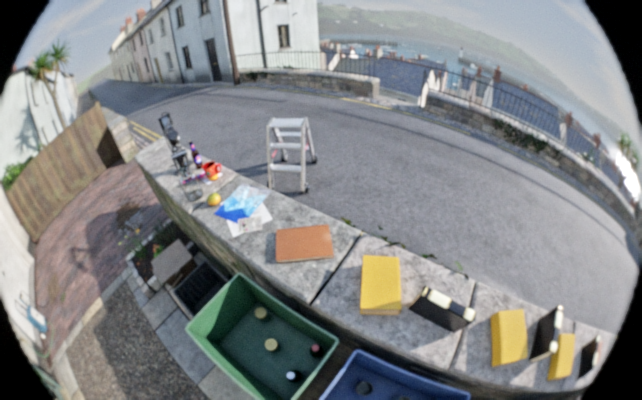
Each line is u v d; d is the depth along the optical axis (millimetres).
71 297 1407
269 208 1170
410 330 675
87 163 3144
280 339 1040
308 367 921
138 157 1783
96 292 1575
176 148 1124
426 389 656
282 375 887
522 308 614
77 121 2585
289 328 1088
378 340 670
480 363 510
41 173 1988
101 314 1393
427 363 586
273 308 1041
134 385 957
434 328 664
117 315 1440
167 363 1214
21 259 1176
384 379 838
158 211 2558
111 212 2583
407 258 906
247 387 618
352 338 893
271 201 1208
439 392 606
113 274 1792
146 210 2580
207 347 758
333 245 988
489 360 506
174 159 1104
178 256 1586
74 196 2979
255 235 1044
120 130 3322
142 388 965
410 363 744
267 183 2685
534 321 546
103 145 3412
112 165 3833
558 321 395
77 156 2845
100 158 3430
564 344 344
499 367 468
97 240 2157
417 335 656
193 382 1139
